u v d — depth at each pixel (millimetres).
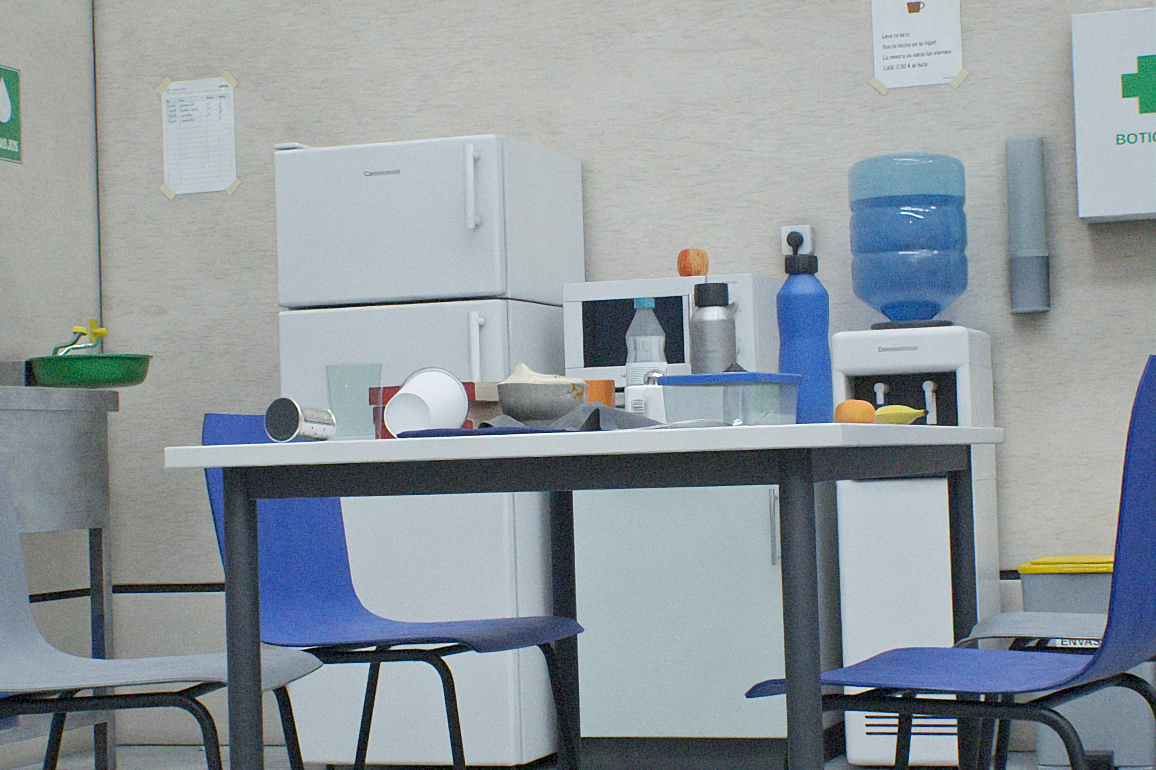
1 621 3383
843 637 5420
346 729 5494
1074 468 5615
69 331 6292
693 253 5539
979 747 3335
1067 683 2625
